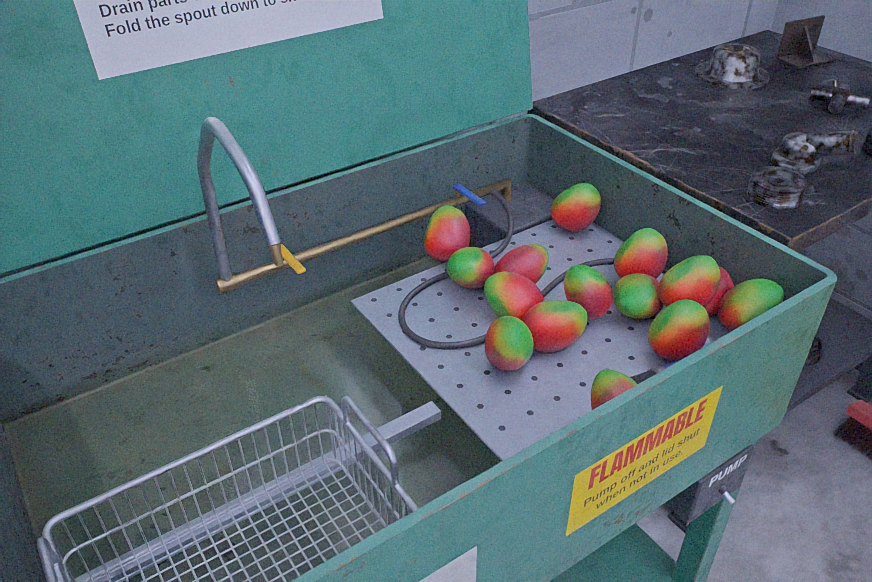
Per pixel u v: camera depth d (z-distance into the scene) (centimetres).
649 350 103.7
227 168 108.3
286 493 87.2
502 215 132.5
